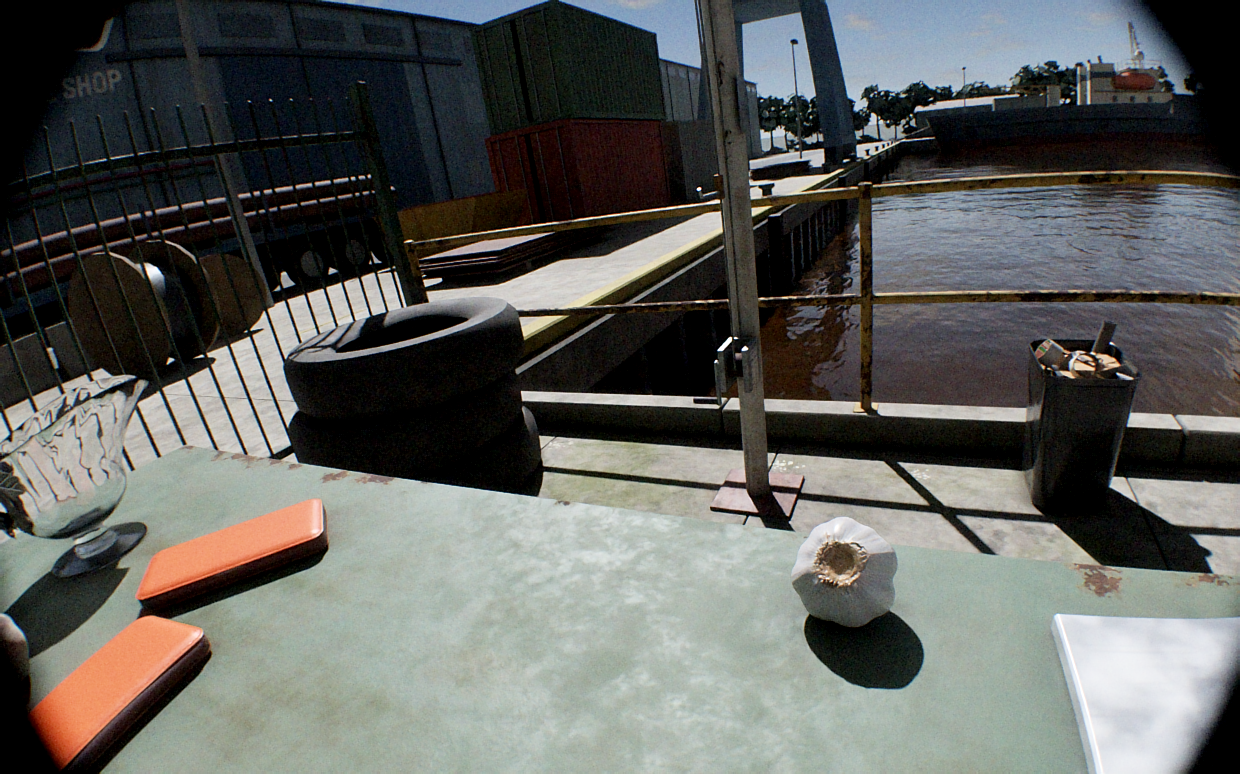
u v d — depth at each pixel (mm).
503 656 295
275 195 2560
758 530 361
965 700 227
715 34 1608
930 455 2311
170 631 319
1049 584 275
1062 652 229
